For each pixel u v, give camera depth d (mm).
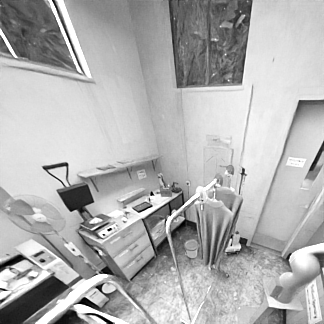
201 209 1139
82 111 1472
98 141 1678
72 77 1330
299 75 1328
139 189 2354
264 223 2635
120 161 1923
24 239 1369
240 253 2837
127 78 1757
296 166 1874
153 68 1809
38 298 1339
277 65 1349
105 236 1624
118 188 2079
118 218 1958
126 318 1865
